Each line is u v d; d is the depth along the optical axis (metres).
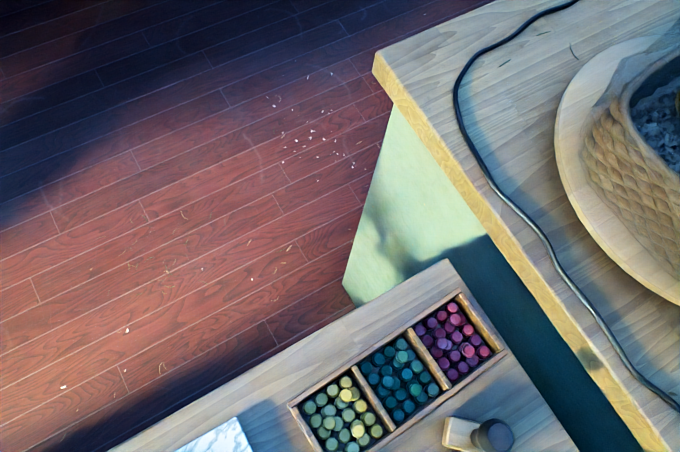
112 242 1.443
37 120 1.563
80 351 1.329
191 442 0.490
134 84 1.641
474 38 0.657
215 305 1.404
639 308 0.540
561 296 0.537
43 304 1.364
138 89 1.635
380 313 0.564
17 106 1.574
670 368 0.519
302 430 0.505
